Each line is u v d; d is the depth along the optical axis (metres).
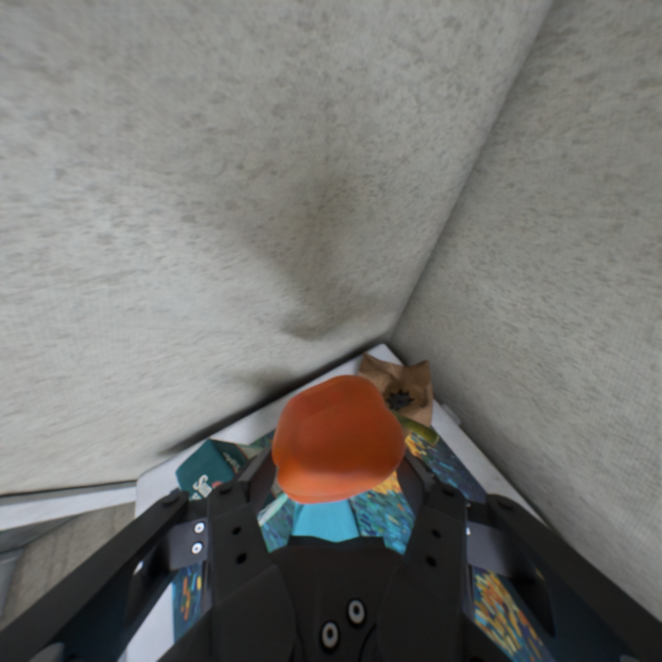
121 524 0.847
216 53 0.093
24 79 0.075
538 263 0.222
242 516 0.057
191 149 0.110
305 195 0.160
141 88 0.089
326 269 0.234
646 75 0.134
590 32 0.144
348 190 0.177
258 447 0.308
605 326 0.198
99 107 0.087
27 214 0.098
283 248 0.185
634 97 0.140
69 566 0.772
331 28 0.105
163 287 0.155
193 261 0.152
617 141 0.153
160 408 0.261
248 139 0.119
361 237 0.226
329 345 0.395
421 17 0.120
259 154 0.127
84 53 0.077
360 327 0.410
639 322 0.179
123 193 0.109
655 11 0.124
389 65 0.128
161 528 0.059
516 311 0.261
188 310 0.180
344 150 0.151
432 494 0.073
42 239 0.106
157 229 0.127
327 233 0.198
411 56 0.131
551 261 0.212
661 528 0.224
